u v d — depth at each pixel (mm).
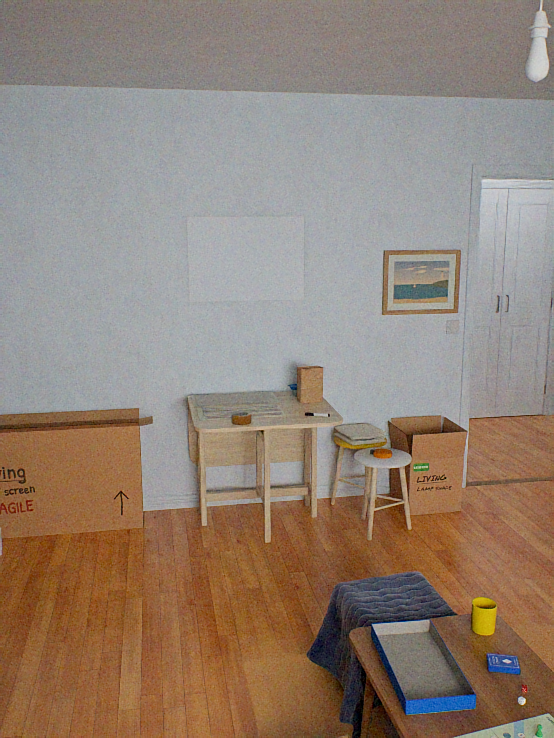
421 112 4301
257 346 4417
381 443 4346
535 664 2212
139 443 4130
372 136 4279
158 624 3223
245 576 3656
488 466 5281
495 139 4415
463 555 3878
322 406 4084
